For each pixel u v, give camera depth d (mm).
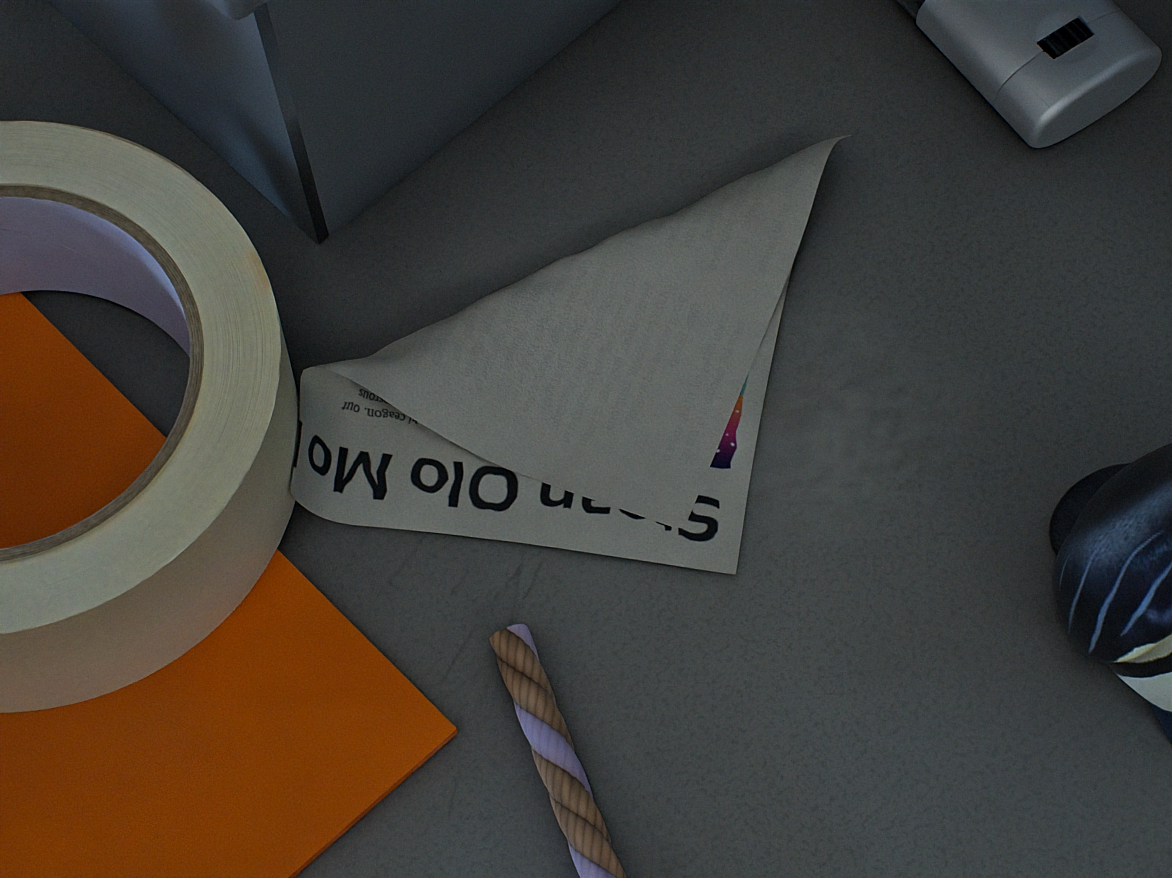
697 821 491
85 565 470
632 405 529
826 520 519
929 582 513
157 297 520
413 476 523
